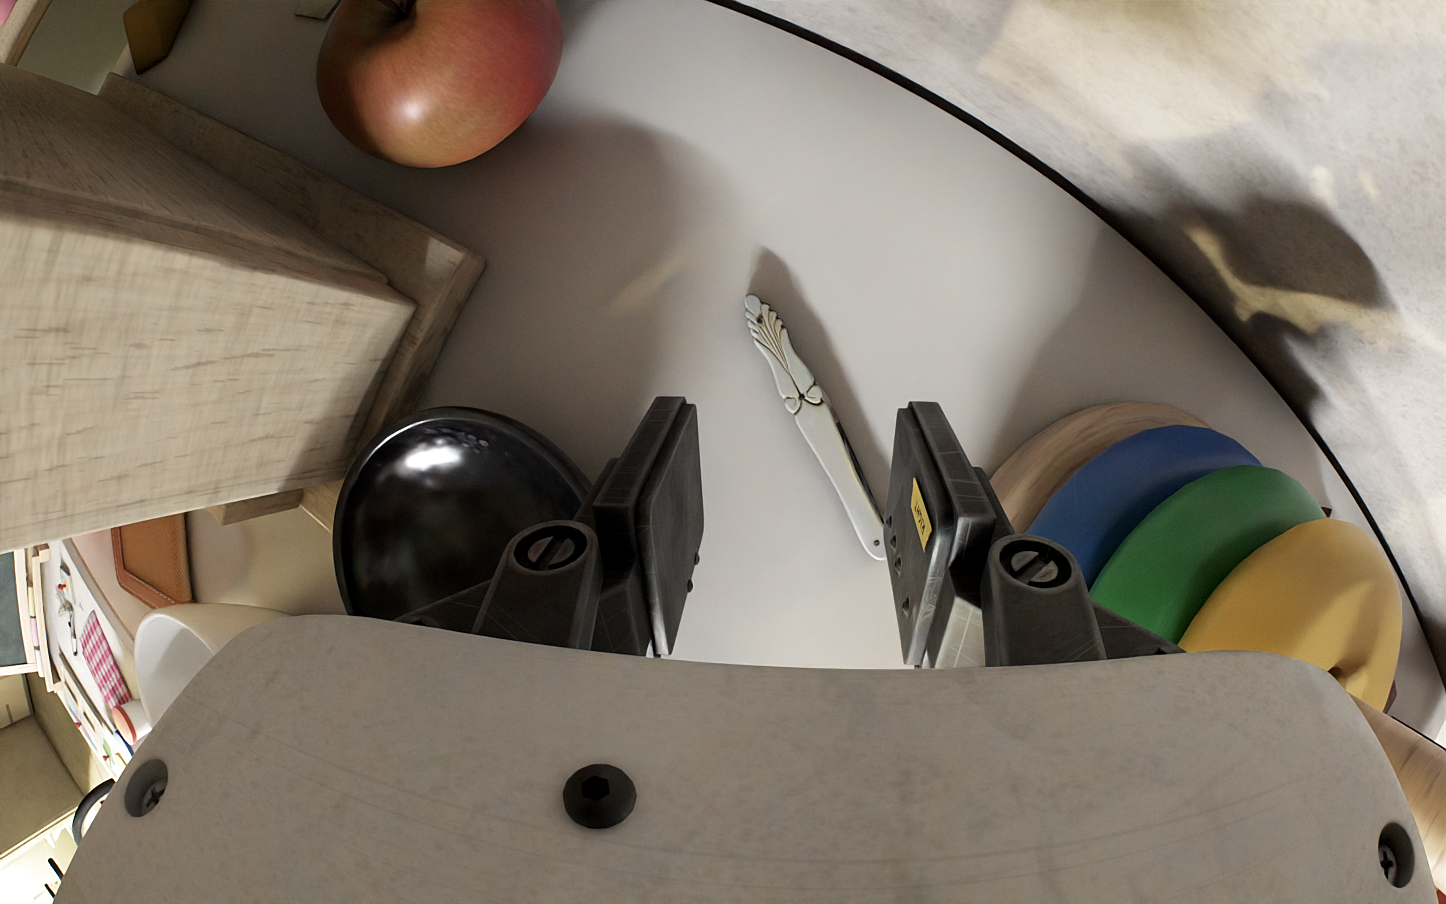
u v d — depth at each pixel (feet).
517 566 0.212
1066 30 0.283
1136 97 0.297
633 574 0.240
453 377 0.523
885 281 0.482
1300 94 0.170
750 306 0.479
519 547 0.227
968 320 0.479
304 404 0.381
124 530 0.564
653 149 0.487
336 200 0.467
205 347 0.255
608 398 0.512
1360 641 0.177
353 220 0.467
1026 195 0.461
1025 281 0.470
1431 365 0.206
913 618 0.259
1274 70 0.173
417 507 0.497
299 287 0.314
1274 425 0.452
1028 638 0.164
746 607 0.520
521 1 0.316
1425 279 0.166
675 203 0.490
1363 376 0.309
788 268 0.488
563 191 0.497
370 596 0.478
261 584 0.573
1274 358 0.429
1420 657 0.433
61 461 0.166
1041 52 0.323
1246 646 0.204
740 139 0.480
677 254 0.495
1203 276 0.426
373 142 0.353
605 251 0.500
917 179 0.470
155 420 0.235
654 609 0.265
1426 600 0.400
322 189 0.467
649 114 0.484
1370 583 0.174
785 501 0.508
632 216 0.495
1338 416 0.390
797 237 0.485
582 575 0.207
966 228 0.470
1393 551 0.437
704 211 0.489
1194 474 0.341
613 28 0.476
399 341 0.467
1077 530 0.364
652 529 0.245
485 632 0.179
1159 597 0.277
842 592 0.511
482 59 0.321
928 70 0.434
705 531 0.516
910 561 0.276
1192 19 0.193
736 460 0.508
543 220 0.501
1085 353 0.471
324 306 0.349
